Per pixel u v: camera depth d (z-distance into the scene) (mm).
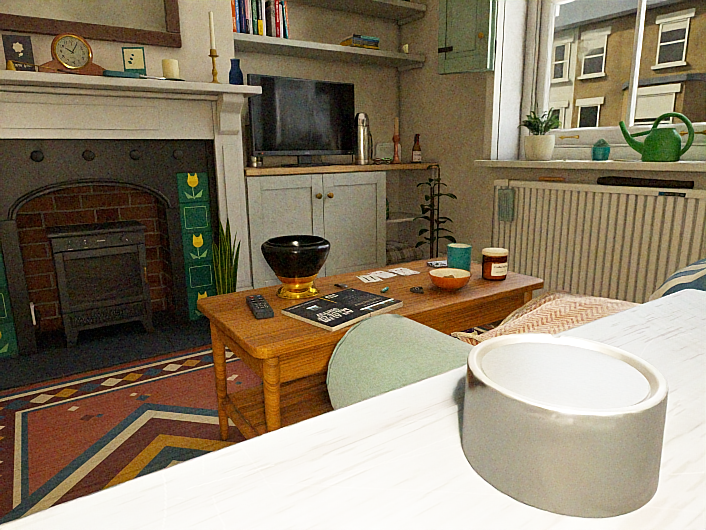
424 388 133
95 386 1856
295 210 2711
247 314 1281
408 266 1788
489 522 85
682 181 1949
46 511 89
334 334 1146
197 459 104
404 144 3455
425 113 3237
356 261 3002
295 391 1503
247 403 1427
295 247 1349
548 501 86
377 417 119
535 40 2714
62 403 1732
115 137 2162
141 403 1725
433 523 85
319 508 89
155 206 2617
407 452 105
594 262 2280
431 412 121
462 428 107
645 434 84
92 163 2155
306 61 3007
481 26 2547
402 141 3469
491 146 2756
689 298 209
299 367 1152
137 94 2148
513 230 2637
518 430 87
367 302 1321
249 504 90
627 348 158
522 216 2583
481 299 1413
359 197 2931
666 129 2016
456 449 106
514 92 2774
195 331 2410
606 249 2221
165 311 2721
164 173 2327
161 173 2320
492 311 1506
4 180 1993
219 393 1462
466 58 2627
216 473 99
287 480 96
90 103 2087
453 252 1625
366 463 101
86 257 2185
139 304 2348
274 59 2894
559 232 2409
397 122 3133
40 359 2103
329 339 1141
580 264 2348
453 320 1416
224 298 1425
